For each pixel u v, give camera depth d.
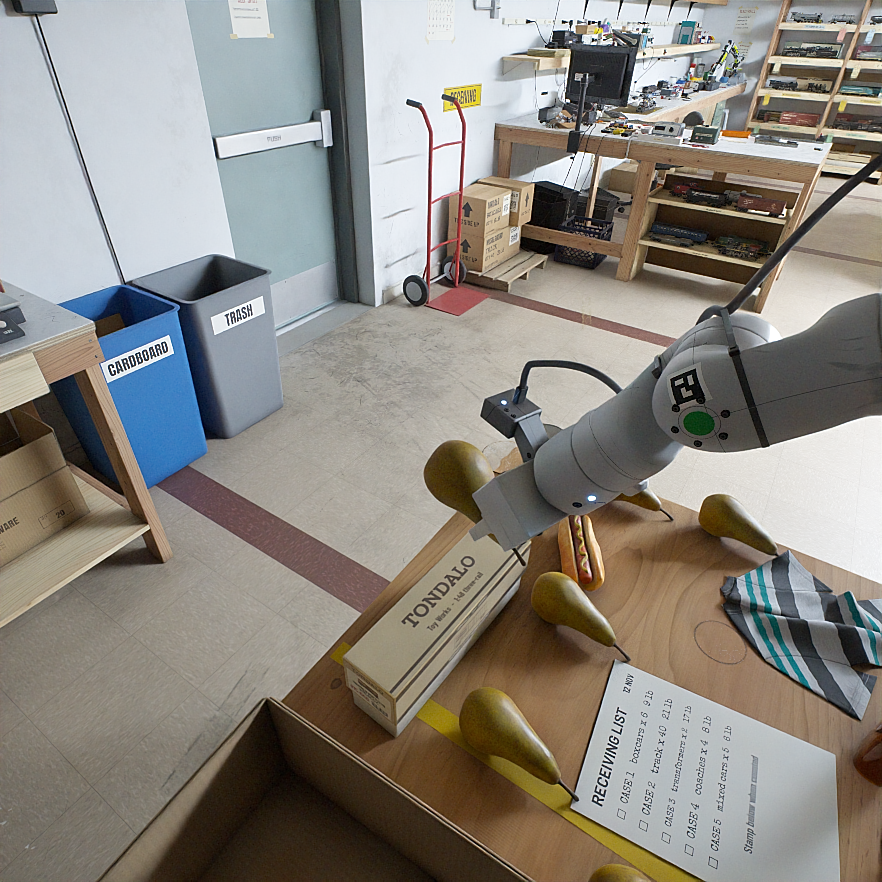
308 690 0.764
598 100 3.878
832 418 0.324
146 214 2.220
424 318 3.551
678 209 4.004
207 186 2.393
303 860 0.608
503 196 3.852
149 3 1.971
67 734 1.484
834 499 2.295
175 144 2.218
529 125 4.014
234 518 2.124
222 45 2.491
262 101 2.751
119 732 1.491
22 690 1.575
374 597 1.855
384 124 3.146
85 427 2.098
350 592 1.868
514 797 0.666
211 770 0.543
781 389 0.324
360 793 0.582
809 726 0.742
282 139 2.838
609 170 6.418
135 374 1.998
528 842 0.630
